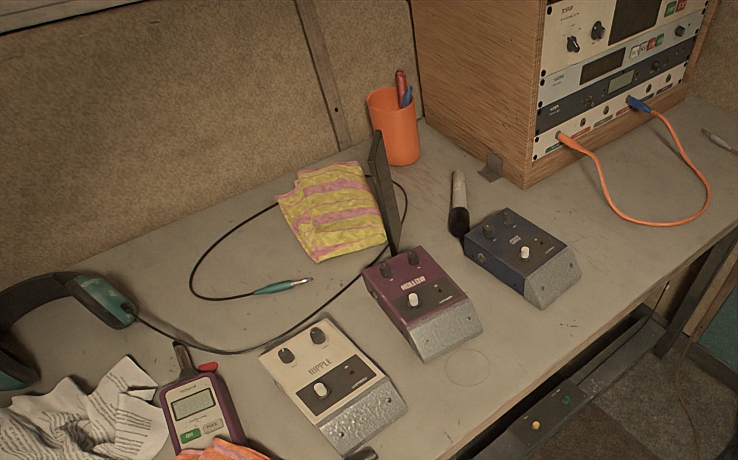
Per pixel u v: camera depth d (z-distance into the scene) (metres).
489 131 0.784
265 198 0.767
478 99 0.756
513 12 0.607
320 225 0.699
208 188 0.742
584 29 0.673
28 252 0.636
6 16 0.485
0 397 0.556
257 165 0.772
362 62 0.780
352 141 0.864
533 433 1.224
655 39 0.802
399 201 0.782
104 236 0.686
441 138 0.884
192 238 0.710
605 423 1.442
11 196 0.586
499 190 0.812
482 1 0.632
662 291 1.491
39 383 0.568
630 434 1.427
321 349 0.560
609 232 0.771
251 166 0.766
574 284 0.705
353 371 0.544
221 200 0.769
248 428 0.553
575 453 1.383
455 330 0.614
